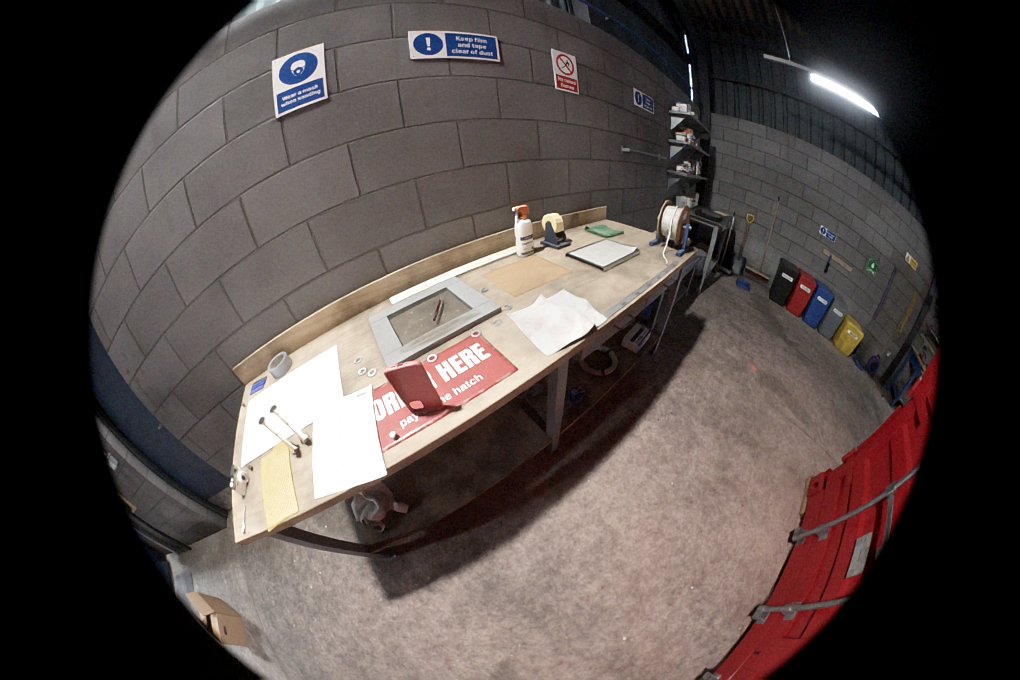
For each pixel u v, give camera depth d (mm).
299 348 767
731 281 2522
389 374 439
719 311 2055
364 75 396
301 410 528
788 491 639
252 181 368
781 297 1963
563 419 1201
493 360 633
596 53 743
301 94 299
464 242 1074
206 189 230
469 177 909
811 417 902
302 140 421
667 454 1140
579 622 536
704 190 2474
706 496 880
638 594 589
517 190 1086
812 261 1481
